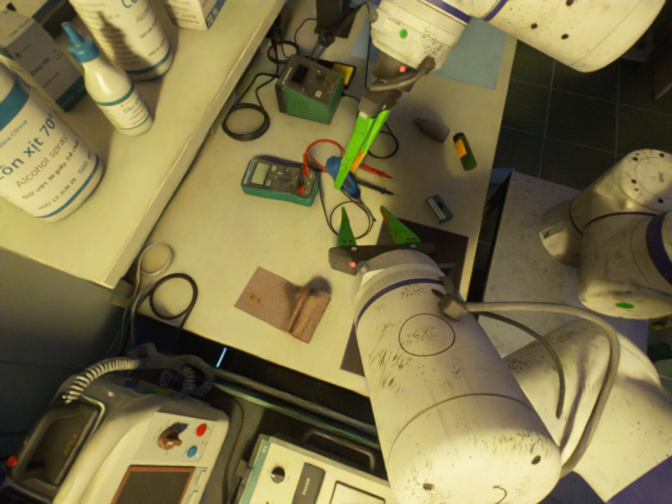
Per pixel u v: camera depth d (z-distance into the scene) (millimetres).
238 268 803
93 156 358
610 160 1991
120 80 344
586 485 758
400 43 375
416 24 361
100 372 531
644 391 294
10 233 351
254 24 467
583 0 328
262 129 943
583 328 346
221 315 761
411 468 187
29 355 630
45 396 693
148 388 603
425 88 1010
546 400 301
